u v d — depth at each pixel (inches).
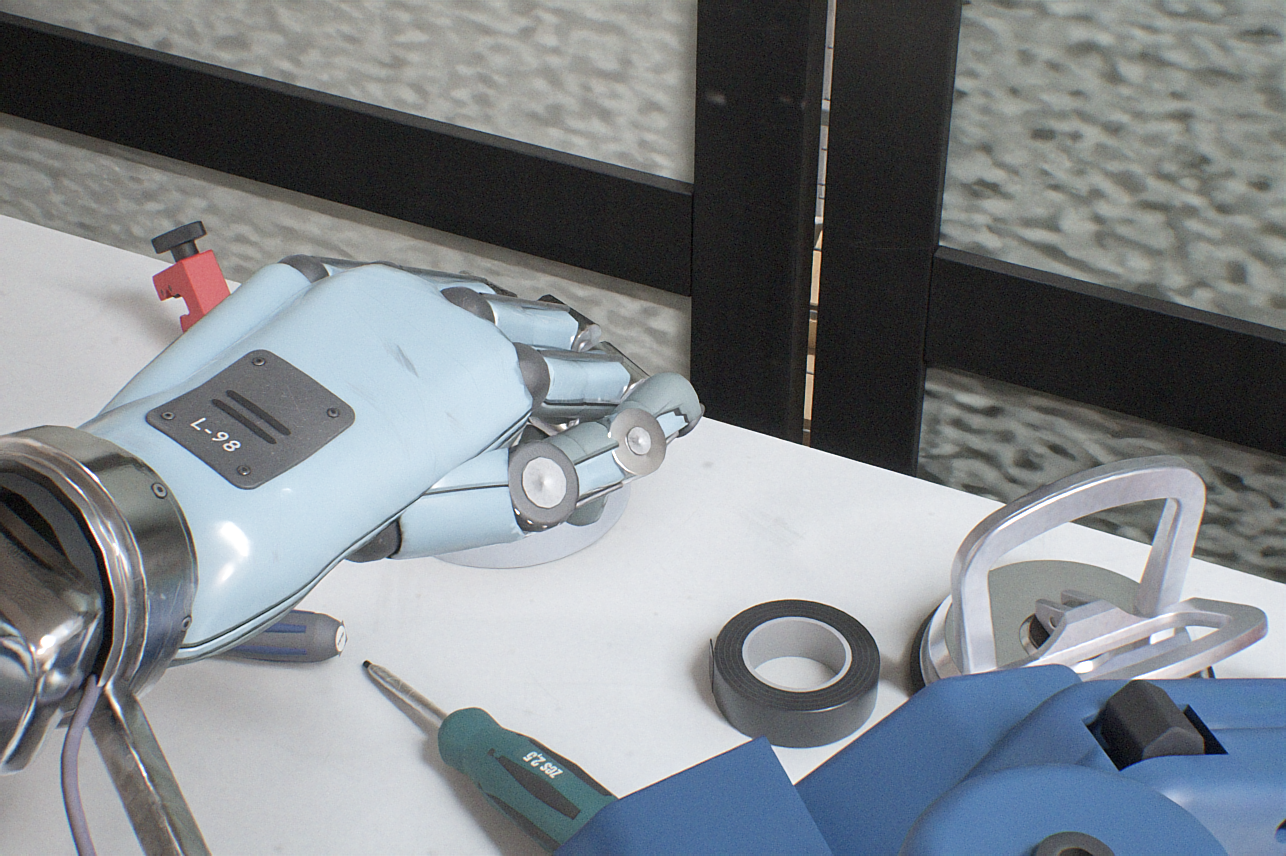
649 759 32.91
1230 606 33.14
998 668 32.53
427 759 32.89
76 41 55.10
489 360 21.95
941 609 34.42
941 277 47.48
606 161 50.34
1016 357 47.74
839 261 48.39
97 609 18.09
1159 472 32.32
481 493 21.71
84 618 17.97
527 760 31.04
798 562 36.53
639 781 32.55
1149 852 17.01
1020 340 47.46
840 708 32.79
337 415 20.88
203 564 19.58
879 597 35.84
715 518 37.44
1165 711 20.40
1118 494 32.16
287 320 21.83
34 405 39.94
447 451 21.38
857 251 48.03
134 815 18.37
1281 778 20.65
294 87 53.14
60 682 18.00
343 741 33.18
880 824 21.66
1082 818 17.29
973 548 31.46
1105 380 47.05
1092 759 20.50
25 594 17.93
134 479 18.92
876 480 38.29
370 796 32.29
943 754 21.76
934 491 38.05
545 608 35.59
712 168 48.55
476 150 51.28
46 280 43.23
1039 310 46.84
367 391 21.23
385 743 33.15
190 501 19.74
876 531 37.18
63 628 17.83
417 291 22.50
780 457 38.80
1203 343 45.52
